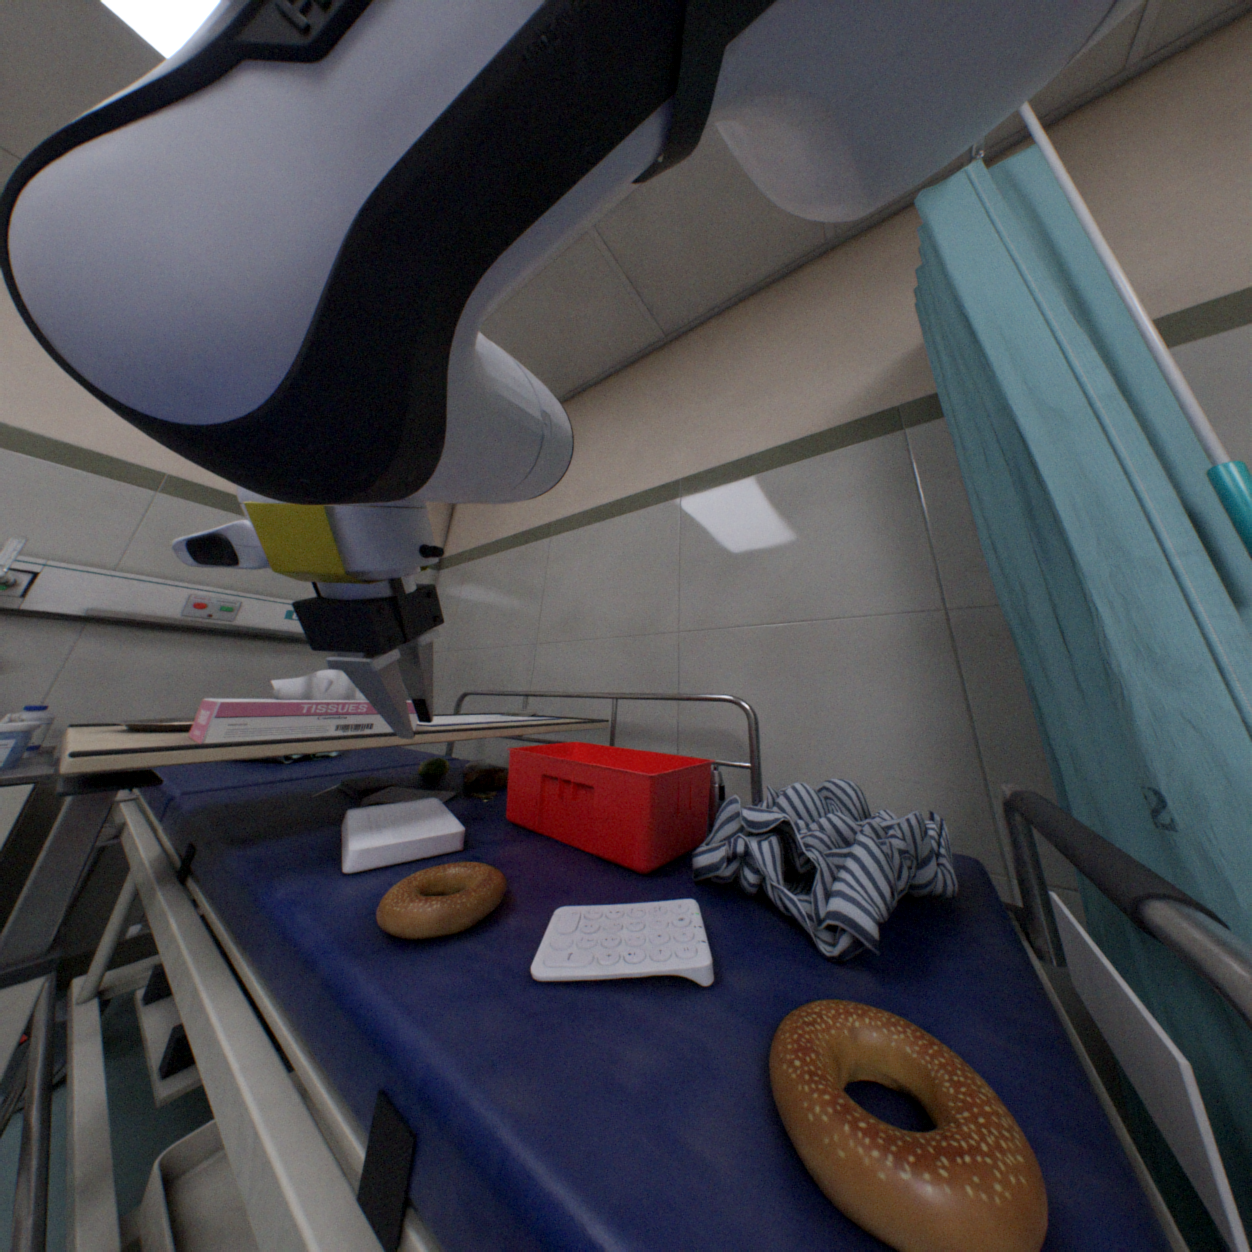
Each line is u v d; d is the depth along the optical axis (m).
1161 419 0.414
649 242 1.168
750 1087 0.193
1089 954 0.269
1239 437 0.598
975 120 0.124
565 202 0.088
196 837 0.527
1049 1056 0.213
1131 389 0.433
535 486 0.209
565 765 0.521
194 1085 0.612
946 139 0.126
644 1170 0.158
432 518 2.031
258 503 0.185
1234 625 0.302
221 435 0.093
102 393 0.090
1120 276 0.432
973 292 0.543
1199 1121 0.173
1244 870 0.275
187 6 0.777
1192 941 0.150
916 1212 0.132
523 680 1.375
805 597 0.901
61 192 0.073
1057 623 0.456
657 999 0.247
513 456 0.164
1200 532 0.372
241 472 0.107
